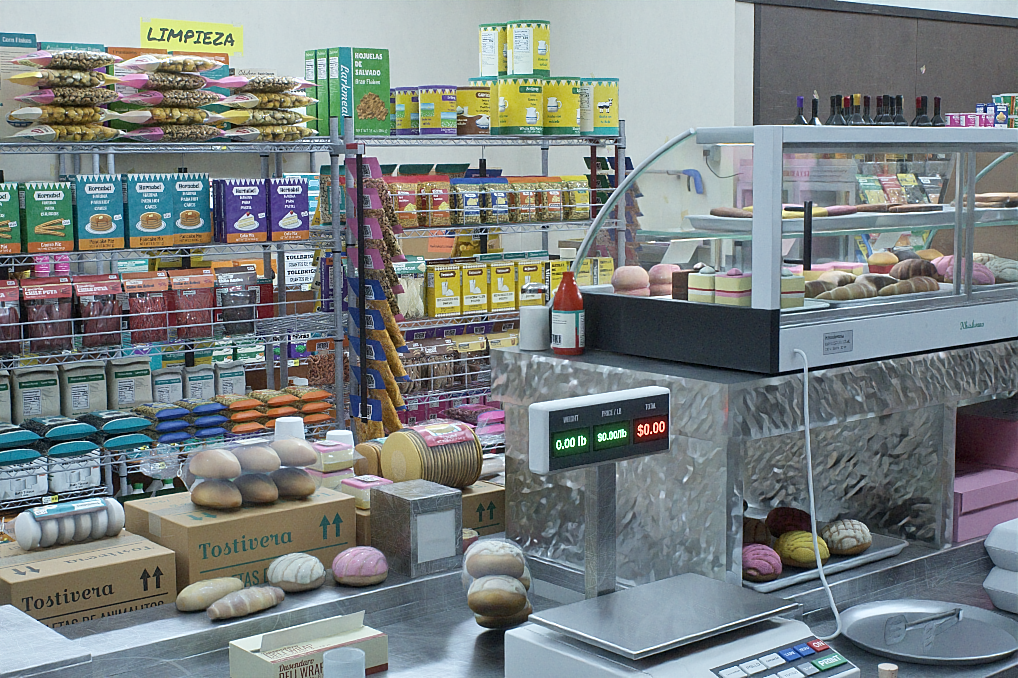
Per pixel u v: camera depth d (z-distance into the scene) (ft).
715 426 8.268
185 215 14.474
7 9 19.736
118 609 8.492
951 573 9.768
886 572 9.302
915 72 24.577
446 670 8.178
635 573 8.924
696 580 8.138
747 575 8.919
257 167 22.360
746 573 8.918
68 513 8.785
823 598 8.915
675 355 8.973
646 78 23.151
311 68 15.928
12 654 6.777
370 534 9.579
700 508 8.463
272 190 14.822
